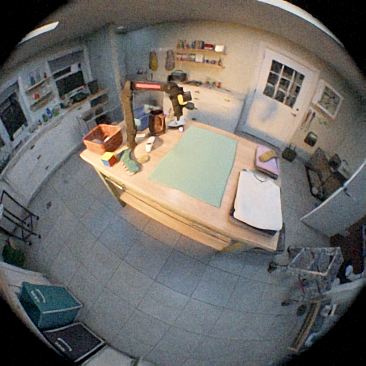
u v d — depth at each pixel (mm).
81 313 632
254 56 1369
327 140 1524
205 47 1524
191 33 1444
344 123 959
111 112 2582
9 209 828
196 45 1652
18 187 1022
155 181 684
